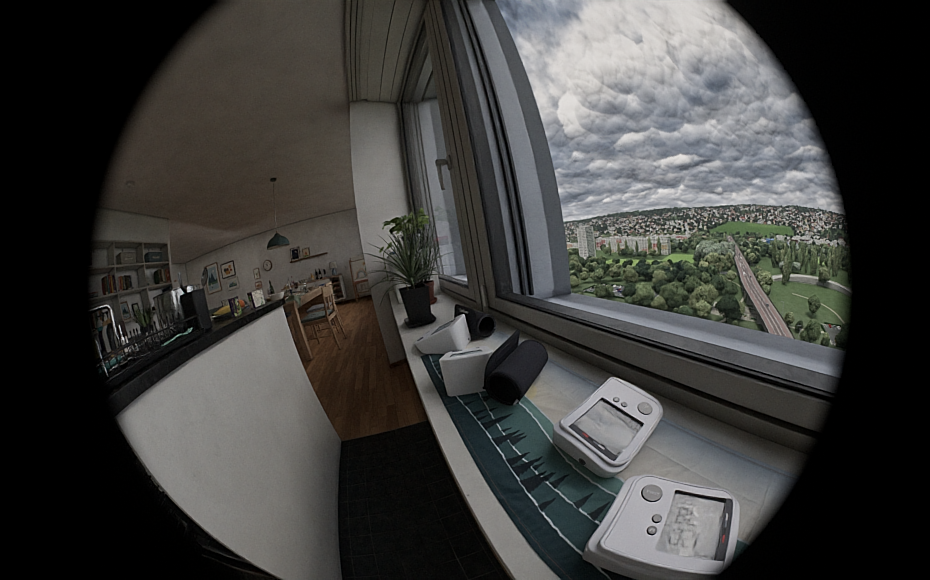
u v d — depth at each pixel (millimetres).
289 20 379
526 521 148
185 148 686
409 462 887
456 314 734
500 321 786
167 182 779
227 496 140
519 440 276
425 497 678
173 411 123
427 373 515
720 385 164
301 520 318
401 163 1876
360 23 649
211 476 135
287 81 899
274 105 1075
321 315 2428
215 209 2140
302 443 613
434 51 733
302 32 530
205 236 2817
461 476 228
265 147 1582
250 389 445
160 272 1105
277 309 799
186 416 155
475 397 400
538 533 130
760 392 99
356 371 1912
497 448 269
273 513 238
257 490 246
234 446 264
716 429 144
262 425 428
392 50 1009
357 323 3579
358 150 1626
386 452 954
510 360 385
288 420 595
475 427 320
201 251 3472
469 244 902
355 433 1095
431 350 611
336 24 599
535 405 346
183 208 1427
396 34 854
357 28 683
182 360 196
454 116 743
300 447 583
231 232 3529
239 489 190
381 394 1522
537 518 149
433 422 344
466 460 255
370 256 1795
